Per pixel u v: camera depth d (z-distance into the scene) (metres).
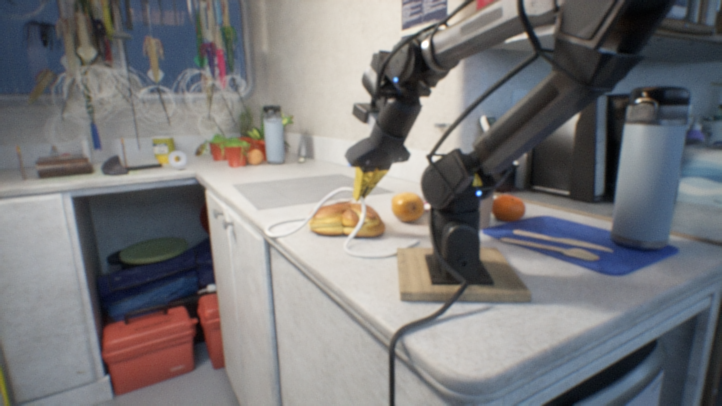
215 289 1.996
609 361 0.522
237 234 1.080
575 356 0.430
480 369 0.376
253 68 2.346
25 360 1.476
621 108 0.919
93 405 1.623
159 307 1.786
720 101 1.825
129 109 2.077
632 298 0.504
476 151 0.485
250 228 0.966
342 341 0.616
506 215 0.824
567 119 0.418
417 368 0.412
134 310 1.817
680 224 0.795
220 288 1.456
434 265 0.571
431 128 1.203
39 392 1.517
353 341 0.582
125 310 1.803
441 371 0.380
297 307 0.783
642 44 0.374
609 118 0.972
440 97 1.151
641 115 0.606
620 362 0.611
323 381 0.712
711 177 0.921
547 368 0.406
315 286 0.684
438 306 0.496
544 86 0.401
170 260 1.939
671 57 1.463
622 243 0.660
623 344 0.539
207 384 1.732
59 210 1.445
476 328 0.445
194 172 1.653
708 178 0.925
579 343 0.429
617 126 0.934
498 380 0.368
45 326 1.488
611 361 0.524
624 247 0.667
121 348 1.631
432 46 0.523
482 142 0.476
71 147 1.971
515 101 1.197
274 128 1.720
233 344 1.372
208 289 1.986
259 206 1.022
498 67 1.144
